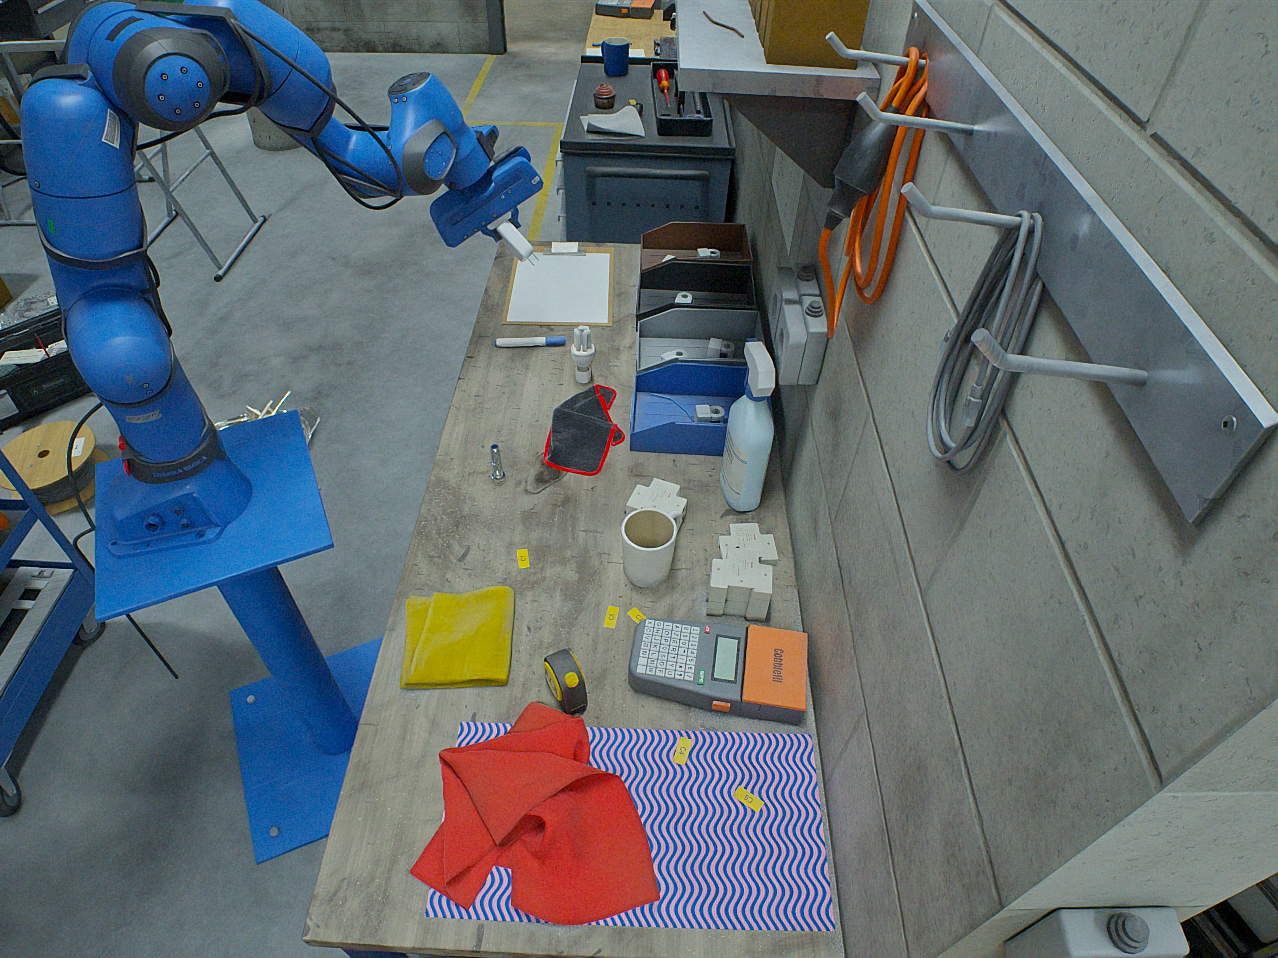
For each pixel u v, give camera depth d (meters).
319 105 0.956
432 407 2.626
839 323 0.978
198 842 1.624
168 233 3.406
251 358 2.787
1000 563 0.521
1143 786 0.358
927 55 0.667
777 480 1.316
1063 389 0.449
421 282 3.158
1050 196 0.456
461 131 1.180
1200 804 0.358
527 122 4.334
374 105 4.478
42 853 1.586
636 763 0.965
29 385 2.470
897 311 0.755
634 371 1.509
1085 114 0.428
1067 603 0.436
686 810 0.926
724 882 0.870
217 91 0.813
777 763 0.970
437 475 1.301
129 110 0.776
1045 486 0.466
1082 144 0.431
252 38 0.829
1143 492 0.371
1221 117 0.319
